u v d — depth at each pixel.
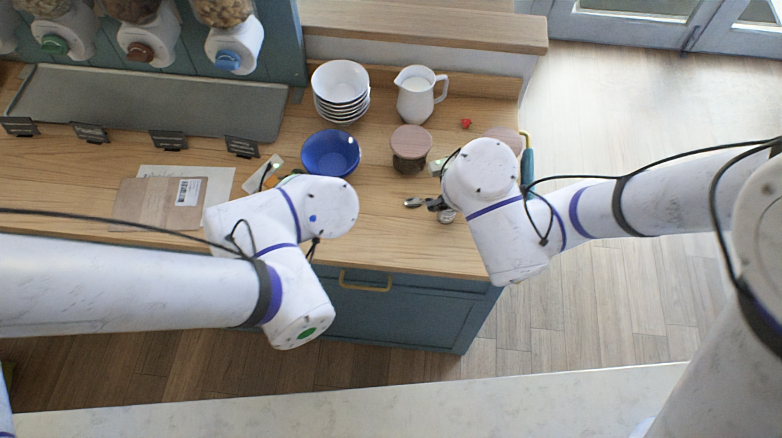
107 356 1.866
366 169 1.238
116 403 1.787
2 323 0.386
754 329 0.322
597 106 2.513
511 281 0.783
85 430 0.914
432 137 1.290
